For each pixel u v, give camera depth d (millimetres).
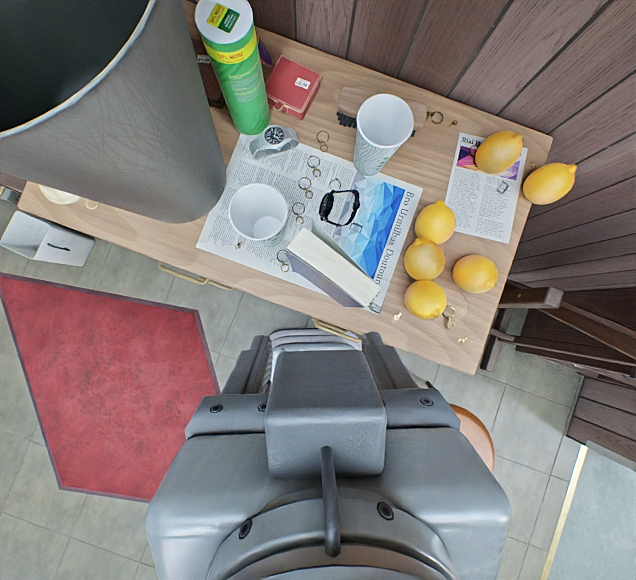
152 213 415
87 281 1357
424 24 420
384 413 73
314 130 511
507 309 1344
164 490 76
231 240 497
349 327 495
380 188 508
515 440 1365
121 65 210
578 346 942
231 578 59
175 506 72
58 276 1355
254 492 74
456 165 513
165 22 227
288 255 337
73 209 494
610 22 345
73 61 346
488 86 477
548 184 457
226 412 105
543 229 832
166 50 239
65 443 1314
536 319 1324
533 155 518
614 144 498
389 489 74
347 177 507
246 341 1360
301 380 86
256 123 477
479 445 920
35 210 493
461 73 473
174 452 1323
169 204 400
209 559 72
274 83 488
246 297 1370
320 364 94
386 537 59
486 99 501
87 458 1313
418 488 74
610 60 382
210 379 1342
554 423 1373
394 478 77
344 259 320
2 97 309
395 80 519
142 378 1336
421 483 76
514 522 1347
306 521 61
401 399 110
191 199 422
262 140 465
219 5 335
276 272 496
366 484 76
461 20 399
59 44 326
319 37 500
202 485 77
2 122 310
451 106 519
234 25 333
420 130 515
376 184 508
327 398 77
